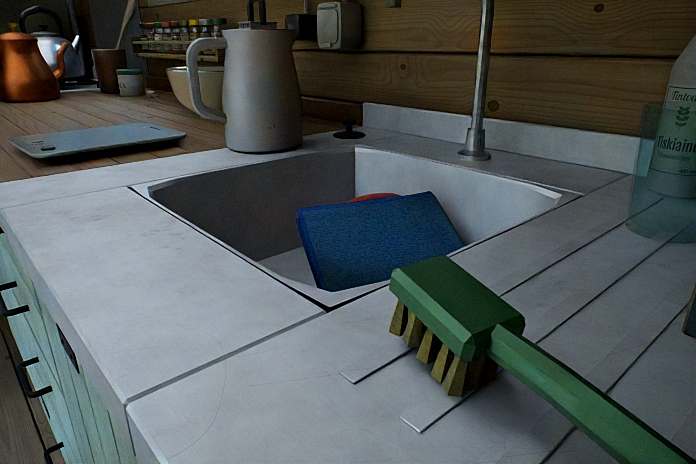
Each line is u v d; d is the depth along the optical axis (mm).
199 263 361
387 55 857
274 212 699
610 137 599
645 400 222
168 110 1155
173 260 366
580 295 311
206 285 328
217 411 217
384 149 735
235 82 678
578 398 174
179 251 382
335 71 970
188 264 359
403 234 592
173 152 720
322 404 221
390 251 573
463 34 733
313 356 254
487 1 603
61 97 1431
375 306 302
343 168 753
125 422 231
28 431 1369
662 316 287
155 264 360
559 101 649
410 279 232
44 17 1964
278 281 352
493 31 695
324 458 192
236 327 280
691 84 468
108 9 1844
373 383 234
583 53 612
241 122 691
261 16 821
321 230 573
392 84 865
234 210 654
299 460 191
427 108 819
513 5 664
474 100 653
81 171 617
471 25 719
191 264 359
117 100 1353
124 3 1708
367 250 568
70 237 410
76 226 434
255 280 335
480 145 666
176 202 589
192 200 607
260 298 312
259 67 667
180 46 1373
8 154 721
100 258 370
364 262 556
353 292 320
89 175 599
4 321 1907
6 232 487
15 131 893
